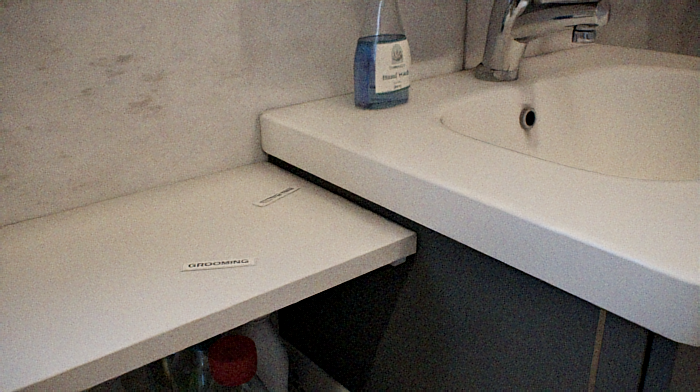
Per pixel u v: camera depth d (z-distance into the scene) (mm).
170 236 498
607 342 389
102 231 508
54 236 501
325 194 573
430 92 701
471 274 467
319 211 539
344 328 627
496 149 520
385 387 596
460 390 511
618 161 814
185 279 437
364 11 686
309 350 696
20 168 516
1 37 481
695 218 394
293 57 647
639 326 369
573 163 797
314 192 578
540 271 401
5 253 475
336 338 644
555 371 428
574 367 414
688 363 376
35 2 488
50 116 519
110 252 475
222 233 502
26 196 526
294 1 629
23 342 372
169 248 480
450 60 792
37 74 504
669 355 360
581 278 378
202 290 423
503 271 442
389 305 558
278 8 620
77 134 536
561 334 416
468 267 468
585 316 397
